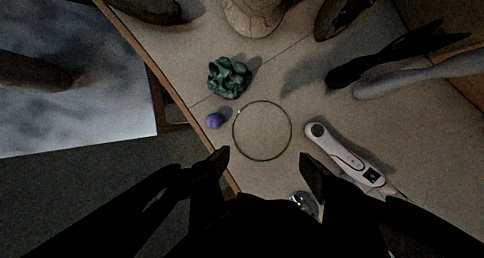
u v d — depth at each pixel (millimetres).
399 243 57
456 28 247
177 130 512
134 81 398
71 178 1026
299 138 253
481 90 265
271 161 246
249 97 245
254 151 243
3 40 383
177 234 1072
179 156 1082
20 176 1012
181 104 233
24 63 342
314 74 259
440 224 54
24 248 1012
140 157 1057
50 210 1018
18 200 1011
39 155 1019
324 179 74
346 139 262
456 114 278
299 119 254
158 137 1071
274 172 246
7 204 1008
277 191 246
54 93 385
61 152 1025
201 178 55
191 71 236
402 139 270
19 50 384
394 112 271
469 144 277
